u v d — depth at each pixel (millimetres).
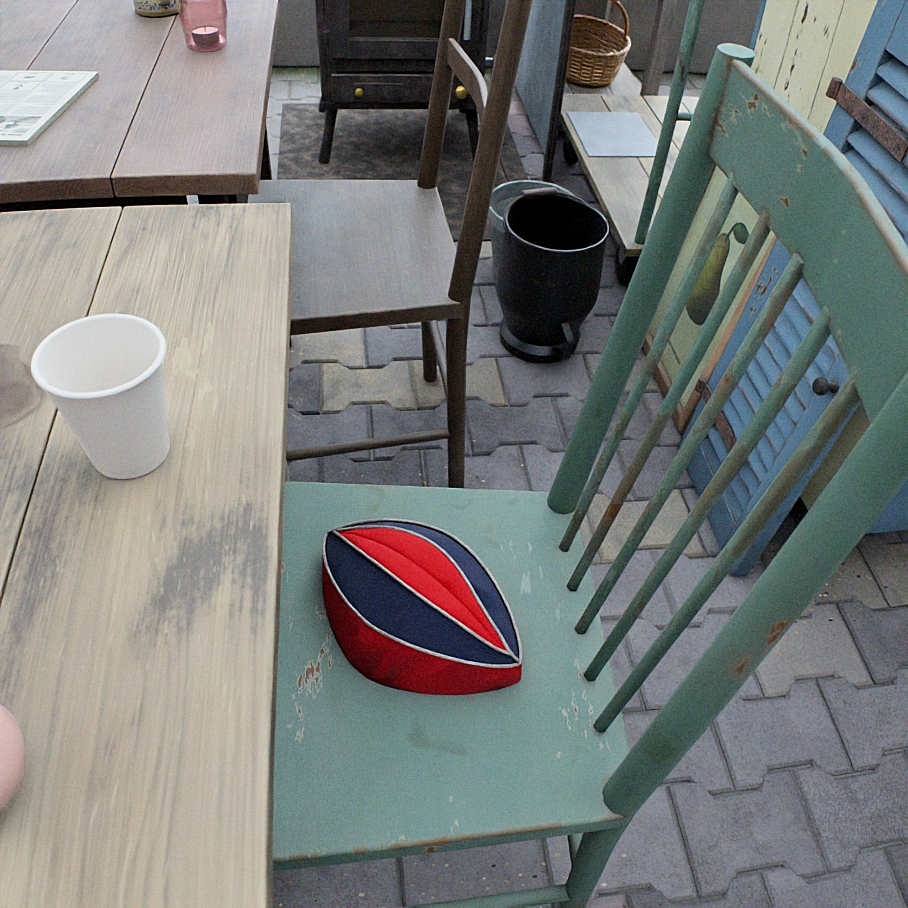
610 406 810
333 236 1307
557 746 736
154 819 391
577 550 892
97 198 895
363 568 773
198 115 952
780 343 1324
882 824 1139
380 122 2626
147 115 947
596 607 784
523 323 1749
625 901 1064
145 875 372
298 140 2507
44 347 498
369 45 2154
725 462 568
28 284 688
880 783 1184
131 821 390
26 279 693
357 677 772
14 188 835
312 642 795
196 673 448
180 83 1016
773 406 523
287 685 763
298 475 1554
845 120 1130
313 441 1618
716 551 1481
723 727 1242
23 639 455
